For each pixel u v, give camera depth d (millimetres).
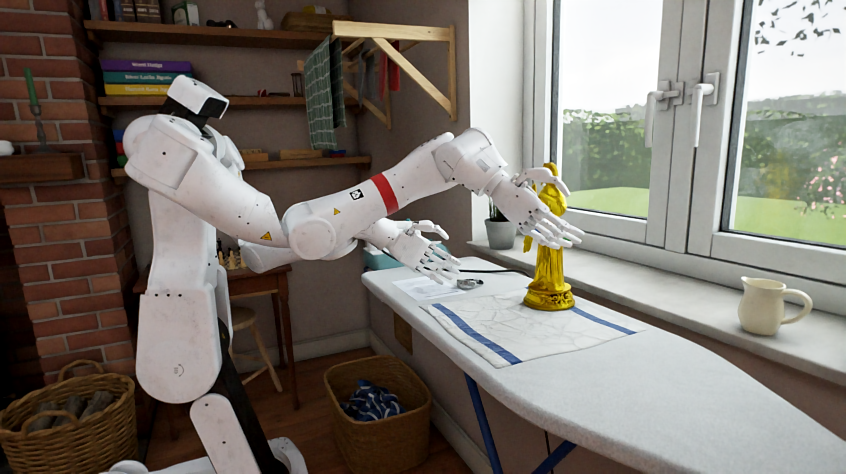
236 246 2497
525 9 1471
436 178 895
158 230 918
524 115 1543
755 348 728
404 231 1065
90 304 1888
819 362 653
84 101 1766
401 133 2029
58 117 1734
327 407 2242
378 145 2328
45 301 1829
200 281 922
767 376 741
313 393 2377
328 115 1572
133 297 2135
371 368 2187
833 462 487
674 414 582
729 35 921
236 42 2223
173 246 932
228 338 1083
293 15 2180
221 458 1033
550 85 1444
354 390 2165
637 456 520
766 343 718
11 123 1687
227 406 1011
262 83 2399
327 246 858
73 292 1856
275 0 2352
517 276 1205
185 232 930
